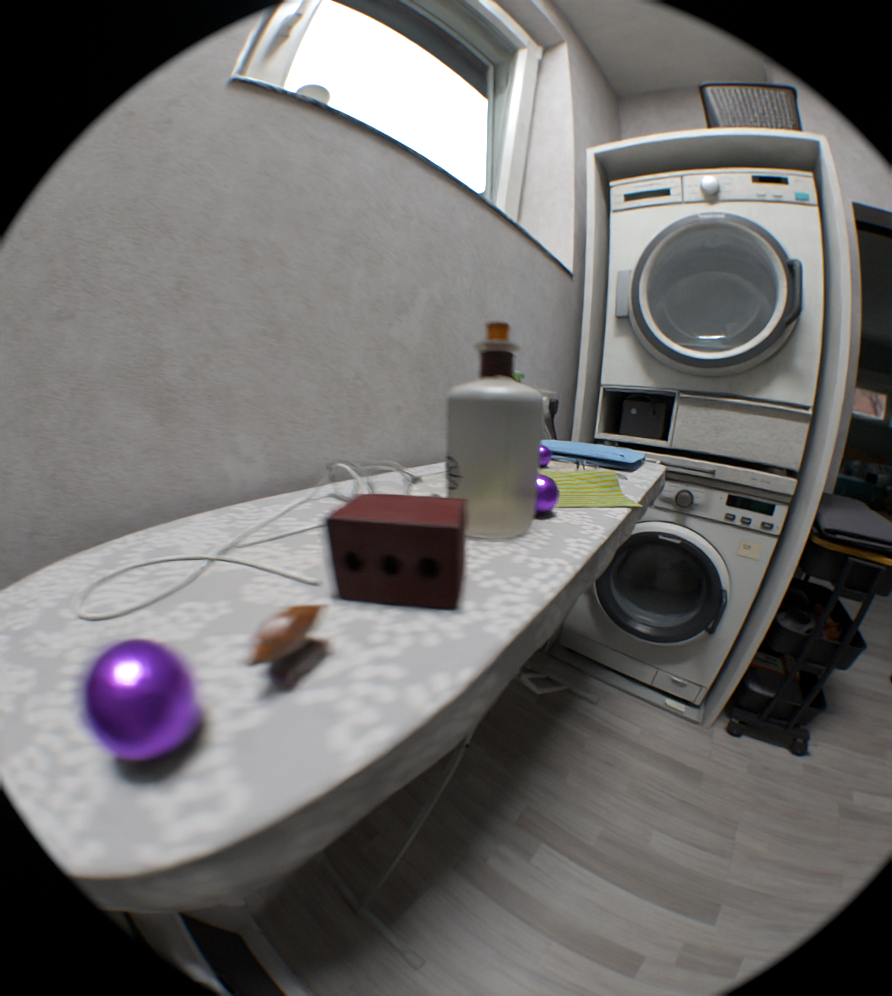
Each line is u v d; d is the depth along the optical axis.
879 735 0.591
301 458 0.408
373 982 0.271
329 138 0.278
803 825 0.458
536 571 0.210
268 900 0.398
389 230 0.404
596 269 0.796
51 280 0.128
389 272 0.429
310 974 0.257
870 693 0.783
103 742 0.052
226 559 0.202
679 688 0.971
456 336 0.577
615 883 0.484
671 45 0.445
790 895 0.290
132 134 0.110
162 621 0.136
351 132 0.294
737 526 0.764
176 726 0.070
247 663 0.097
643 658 1.042
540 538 0.263
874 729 0.625
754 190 0.464
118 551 0.199
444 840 0.612
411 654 0.136
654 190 0.625
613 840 0.589
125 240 0.173
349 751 0.090
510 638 0.150
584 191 0.831
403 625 0.155
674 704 0.963
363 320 0.423
